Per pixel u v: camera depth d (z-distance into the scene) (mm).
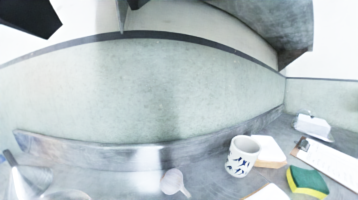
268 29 194
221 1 149
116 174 137
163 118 182
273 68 330
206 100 207
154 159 167
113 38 128
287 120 337
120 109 153
